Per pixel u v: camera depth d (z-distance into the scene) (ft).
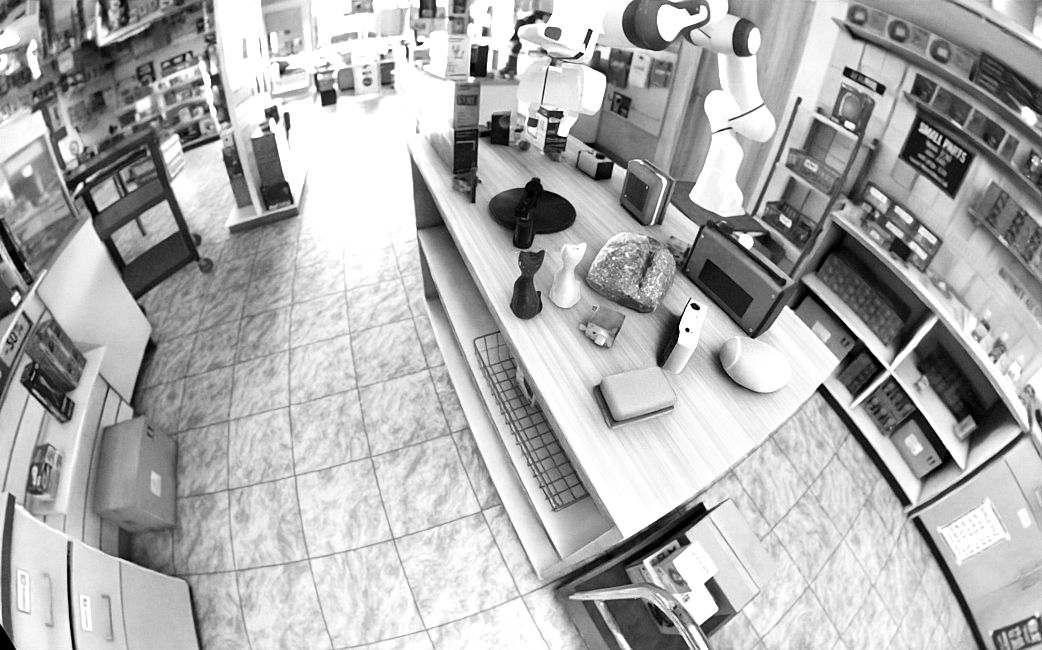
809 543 3.362
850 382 4.908
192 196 8.480
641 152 10.580
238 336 4.936
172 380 4.016
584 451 1.343
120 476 2.081
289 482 3.509
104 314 2.906
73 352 1.833
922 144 3.345
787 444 4.568
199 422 3.693
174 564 2.195
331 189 8.808
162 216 7.543
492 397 2.946
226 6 3.935
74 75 5.357
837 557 3.122
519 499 3.466
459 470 4.058
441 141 3.103
